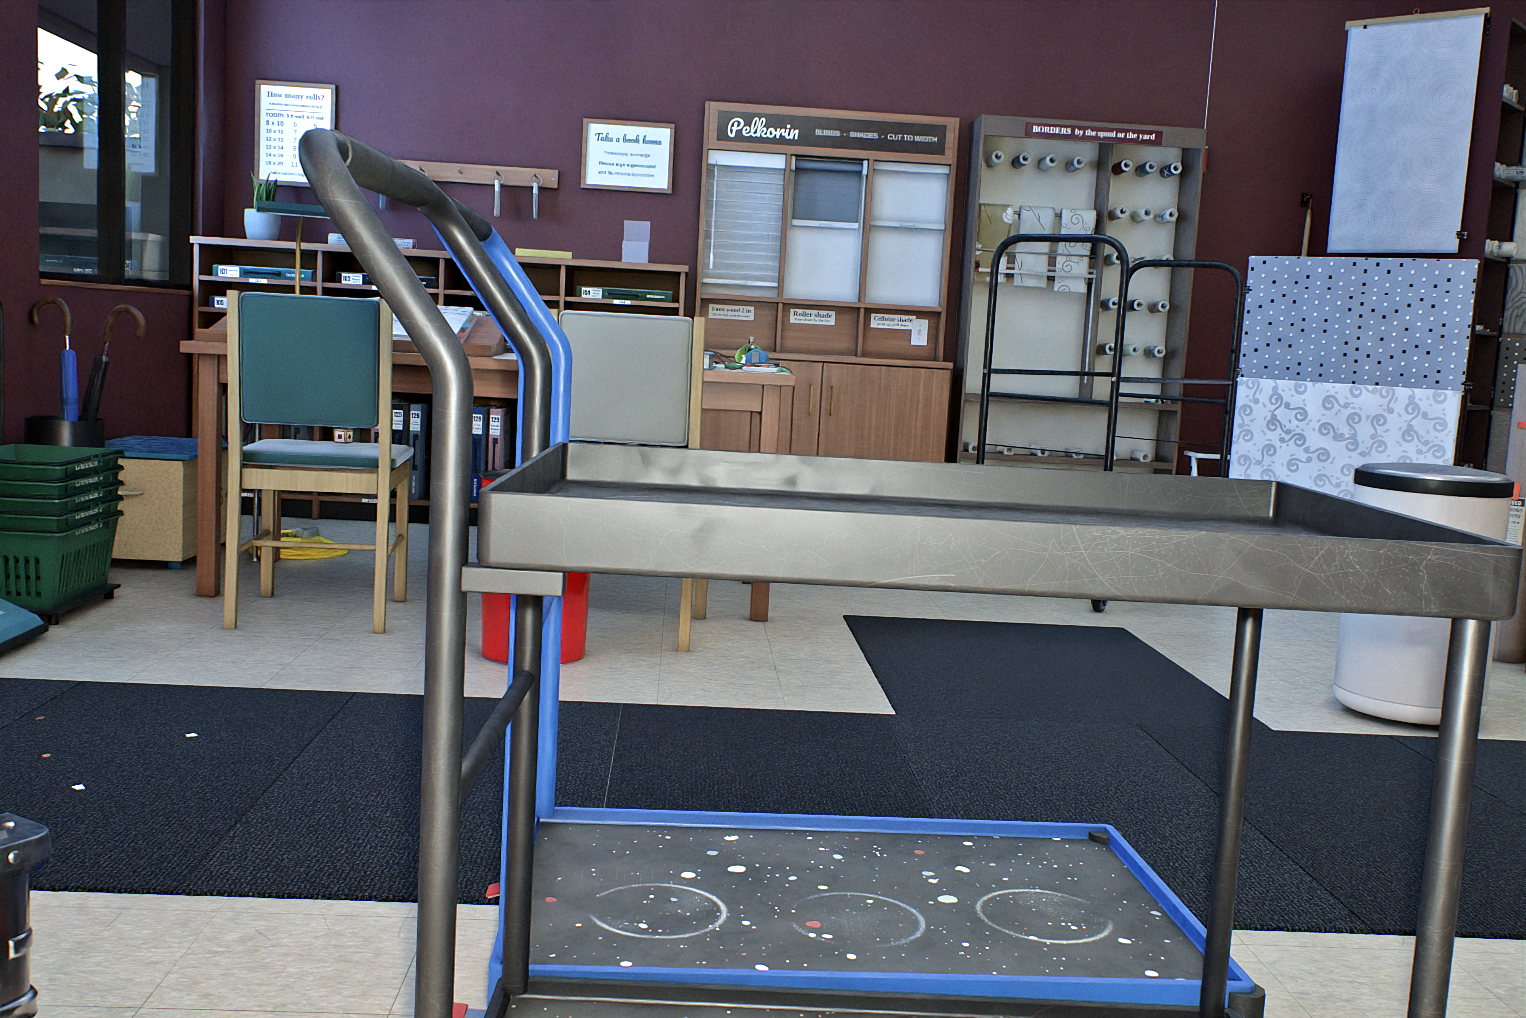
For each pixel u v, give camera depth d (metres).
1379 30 6.064
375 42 6.360
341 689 3.414
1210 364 6.733
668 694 3.540
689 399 3.951
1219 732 3.455
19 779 2.639
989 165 6.500
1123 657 4.249
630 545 0.980
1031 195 6.577
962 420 6.428
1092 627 4.687
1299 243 6.688
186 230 6.080
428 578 0.992
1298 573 0.991
